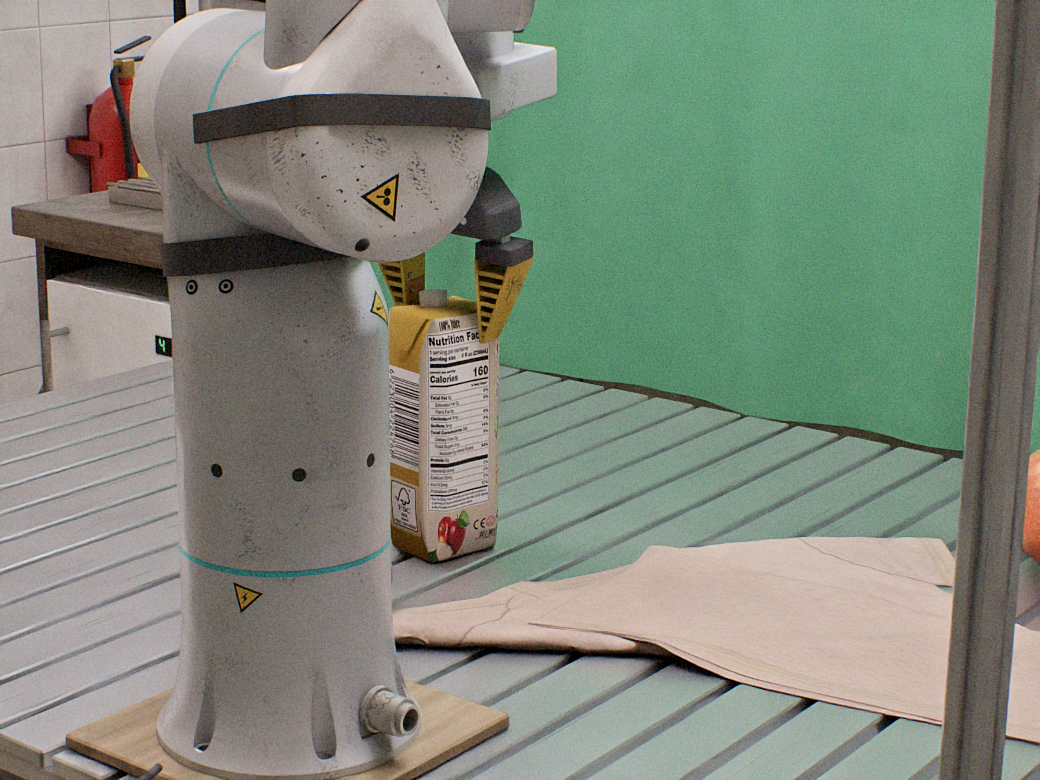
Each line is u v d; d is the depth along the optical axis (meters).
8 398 4.346
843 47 1.769
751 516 1.611
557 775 1.150
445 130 1.010
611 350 1.998
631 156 1.940
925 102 1.734
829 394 1.856
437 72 0.999
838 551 1.518
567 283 2.004
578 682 1.280
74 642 1.334
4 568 1.470
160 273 2.740
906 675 1.284
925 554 1.514
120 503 1.626
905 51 1.741
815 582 1.422
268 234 1.069
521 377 2.019
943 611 1.398
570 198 1.980
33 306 4.359
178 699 1.156
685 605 1.395
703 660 1.298
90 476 1.687
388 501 1.146
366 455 1.110
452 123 1.006
